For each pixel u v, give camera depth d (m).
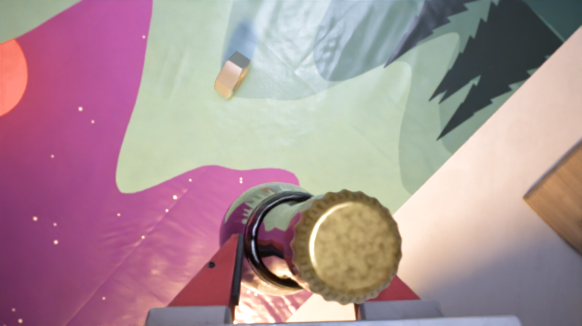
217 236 0.591
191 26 0.545
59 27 0.548
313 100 0.558
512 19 0.537
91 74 0.557
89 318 0.615
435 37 0.542
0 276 0.607
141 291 0.607
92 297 0.610
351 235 0.108
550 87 0.551
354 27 0.542
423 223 0.584
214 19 0.543
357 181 0.575
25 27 0.549
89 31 0.548
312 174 0.574
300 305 0.606
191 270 0.600
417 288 0.600
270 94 0.558
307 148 0.569
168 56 0.552
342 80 0.553
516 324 0.131
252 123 0.564
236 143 0.569
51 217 0.591
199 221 0.588
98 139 0.571
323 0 0.537
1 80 0.560
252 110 0.562
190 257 0.597
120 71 0.556
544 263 0.591
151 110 0.564
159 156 0.574
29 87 0.561
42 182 0.583
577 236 0.570
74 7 0.543
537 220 0.581
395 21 0.540
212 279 0.169
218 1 0.539
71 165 0.578
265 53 0.549
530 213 0.579
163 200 0.584
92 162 0.577
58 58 0.554
